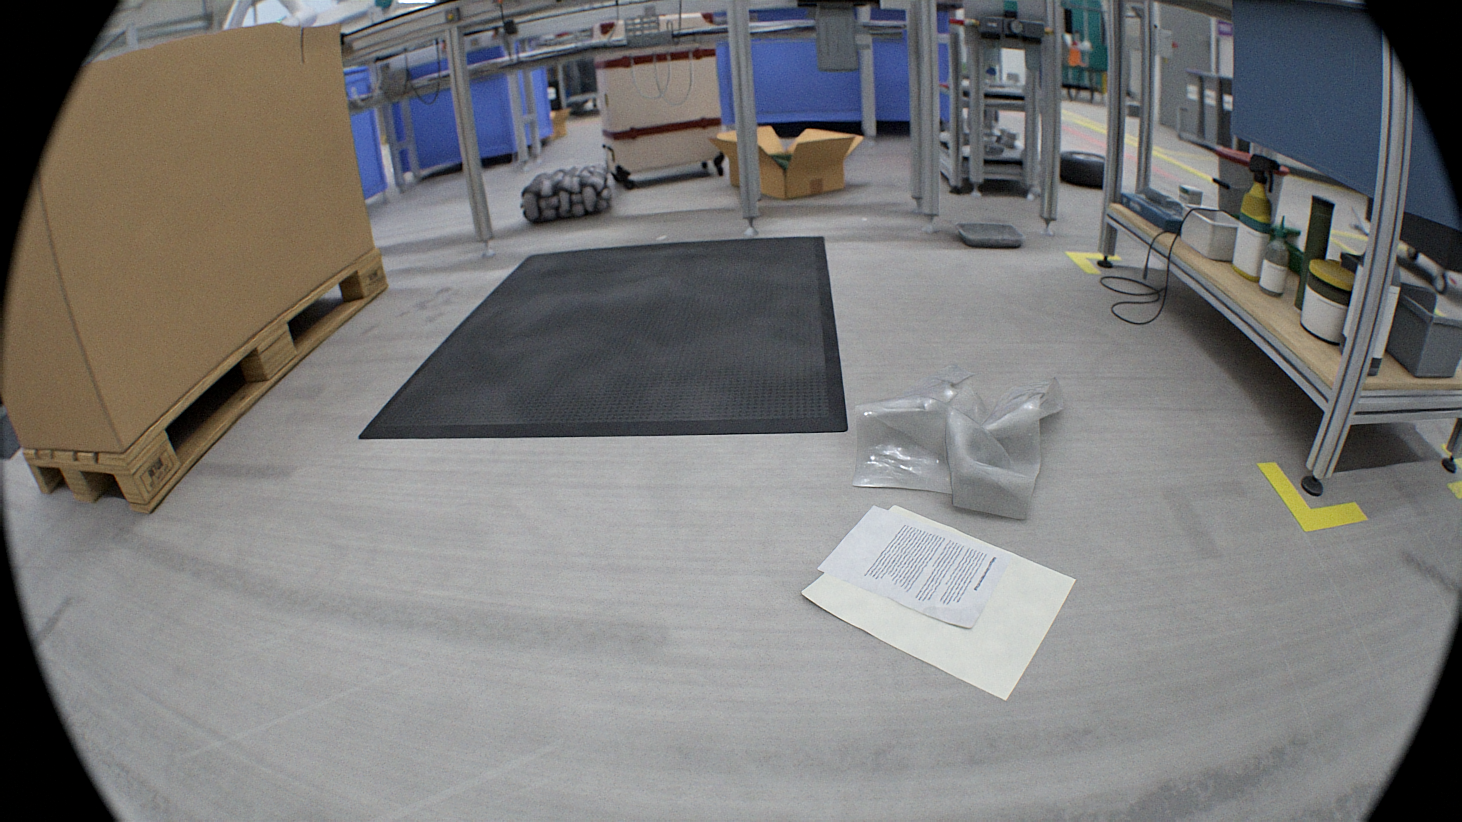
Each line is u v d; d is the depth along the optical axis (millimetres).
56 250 687
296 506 998
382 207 3394
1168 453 960
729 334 1415
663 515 944
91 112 700
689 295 1623
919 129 2038
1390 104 490
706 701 672
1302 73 717
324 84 1518
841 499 947
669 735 635
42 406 883
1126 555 784
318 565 867
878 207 2277
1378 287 613
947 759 580
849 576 816
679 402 1190
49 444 949
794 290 1604
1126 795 498
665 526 924
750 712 656
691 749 619
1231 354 1236
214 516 974
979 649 695
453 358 1432
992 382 1195
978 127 2257
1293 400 1054
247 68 1173
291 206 1469
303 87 1425
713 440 1098
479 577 849
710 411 1157
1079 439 1019
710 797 569
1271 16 747
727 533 904
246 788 520
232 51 1097
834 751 606
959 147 2338
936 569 808
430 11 1681
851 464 1016
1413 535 665
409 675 699
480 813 546
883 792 558
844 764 591
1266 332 941
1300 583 667
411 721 641
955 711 629
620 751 619
